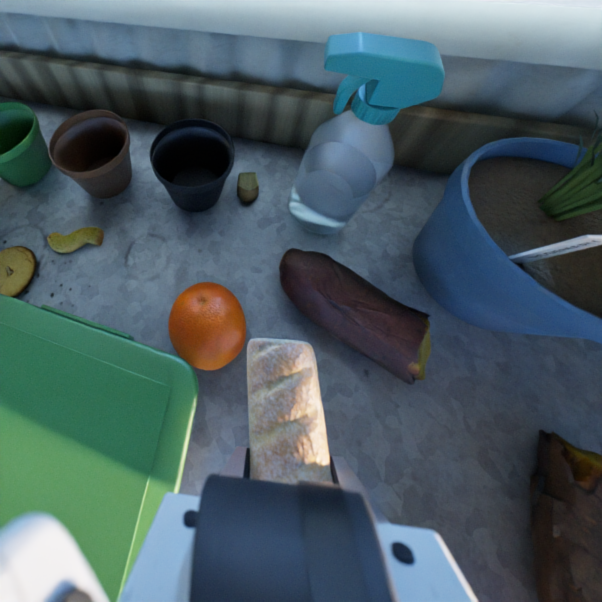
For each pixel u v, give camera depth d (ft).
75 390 0.770
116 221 1.378
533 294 0.713
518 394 0.936
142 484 0.664
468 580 0.746
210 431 0.941
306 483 0.316
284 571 0.251
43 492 0.669
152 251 1.285
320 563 0.248
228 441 0.925
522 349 0.998
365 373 0.994
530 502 0.779
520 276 0.719
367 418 0.931
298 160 1.491
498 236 0.842
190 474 0.890
